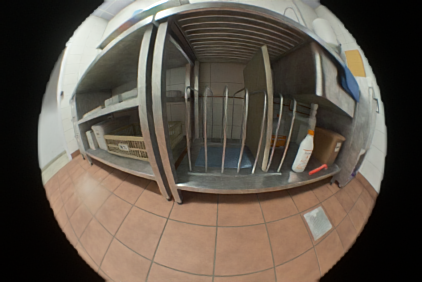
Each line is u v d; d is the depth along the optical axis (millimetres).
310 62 210
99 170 546
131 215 322
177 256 198
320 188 420
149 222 324
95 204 246
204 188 388
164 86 271
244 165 534
